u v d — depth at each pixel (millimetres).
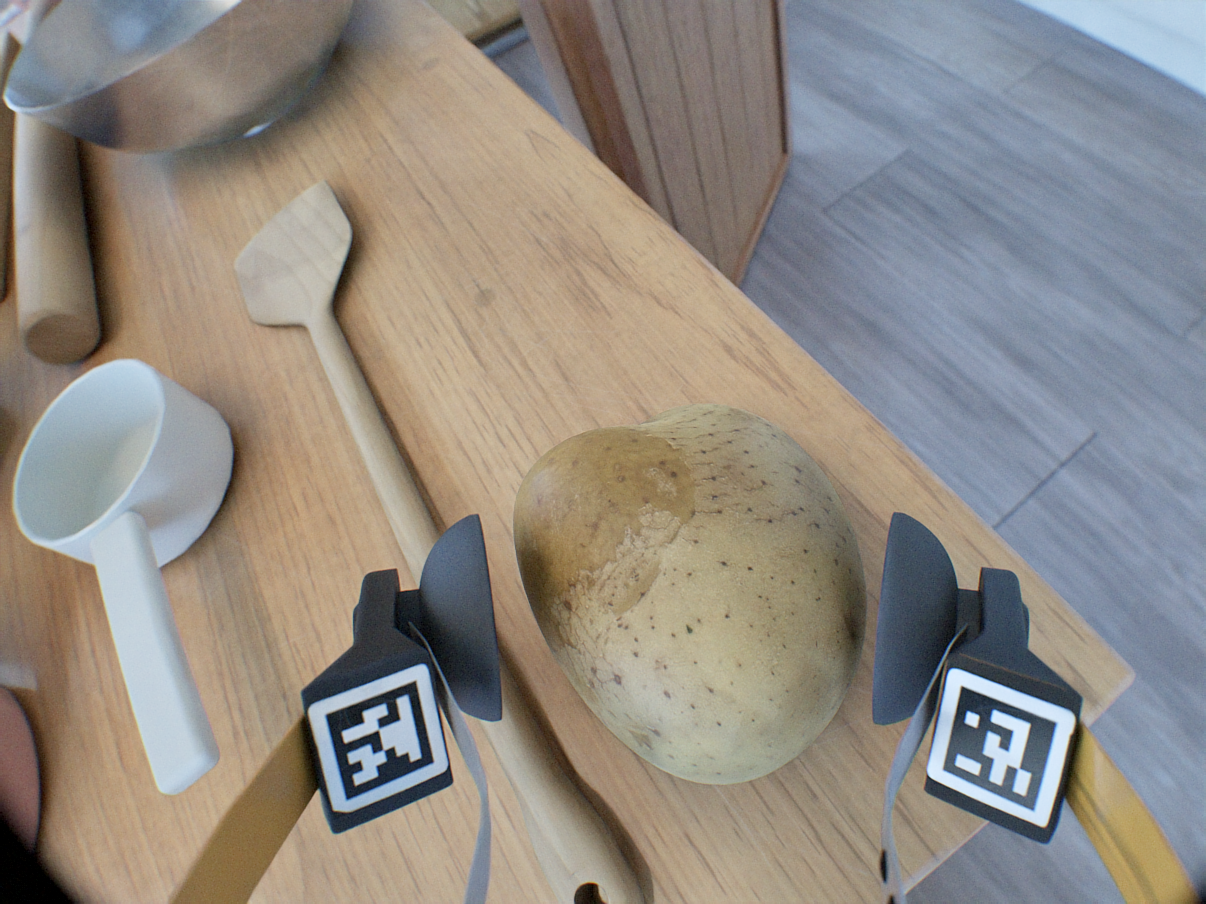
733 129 817
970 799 93
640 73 570
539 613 143
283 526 223
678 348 224
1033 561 717
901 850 142
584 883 146
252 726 189
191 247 315
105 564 185
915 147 1054
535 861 157
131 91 271
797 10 1298
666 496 135
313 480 230
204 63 279
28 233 301
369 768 95
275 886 164
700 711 120
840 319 926
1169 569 676
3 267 349
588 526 135
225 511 231
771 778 156
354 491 224
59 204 322
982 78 1100
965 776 93
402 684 100
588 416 219
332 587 207
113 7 376
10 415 287
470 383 236
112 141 305
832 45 1222
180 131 306
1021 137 1019
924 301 912
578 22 479
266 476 235
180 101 288
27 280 279
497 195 283
